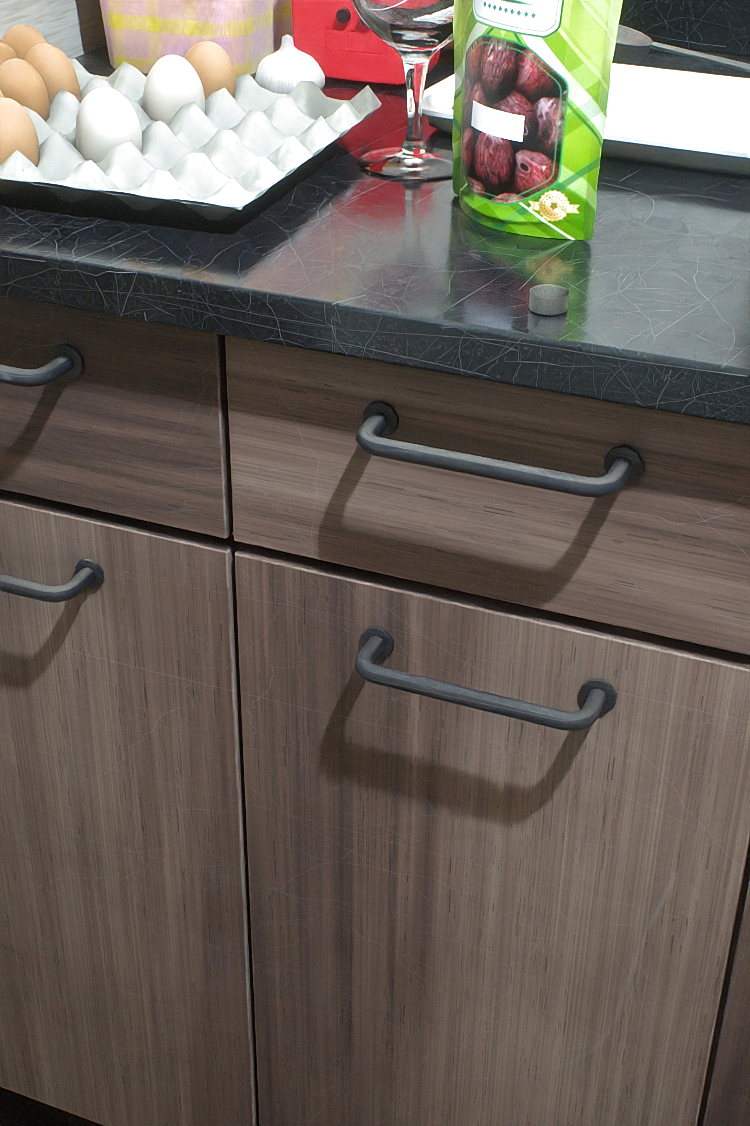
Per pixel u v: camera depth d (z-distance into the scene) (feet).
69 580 3.177
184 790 3.450
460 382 2.662
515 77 2.791
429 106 3.474
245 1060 3.853
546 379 2.506
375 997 3.542
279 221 2.972
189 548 3.092
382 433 2.764
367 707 3.114
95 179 2.913
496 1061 3.487
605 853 3.057
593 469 2.643
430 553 2.865
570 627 2.830
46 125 3.251
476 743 3.048
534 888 3.179
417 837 3.239
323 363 2.752
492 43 2.812
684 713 2.818
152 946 3.774
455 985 3.417
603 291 2.659
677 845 2.976
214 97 3.409
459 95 3.027
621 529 2.680
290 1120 3.903
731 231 2.950
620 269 2.757
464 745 3.063
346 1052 3.681
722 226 2.975
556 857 3.113
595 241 2.889
